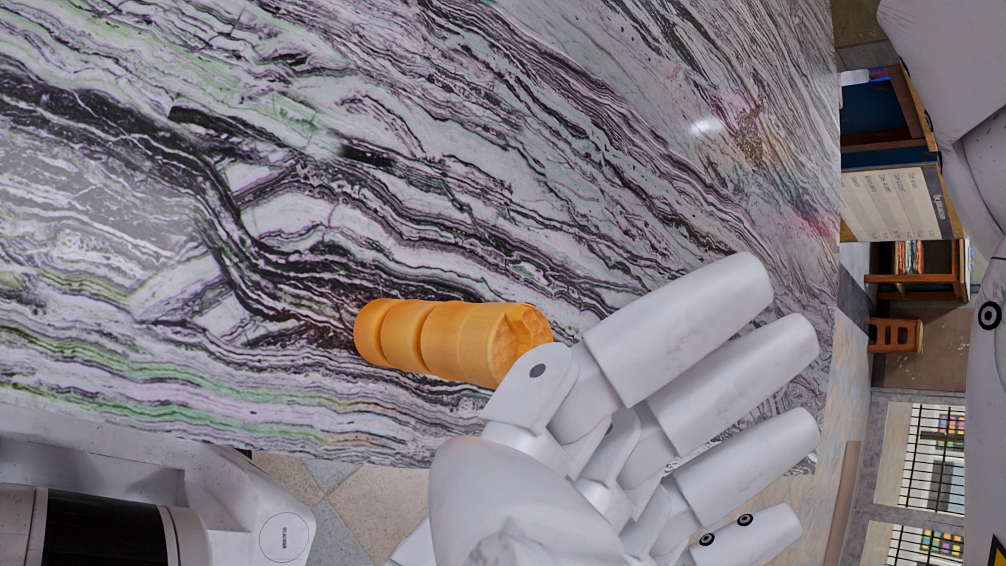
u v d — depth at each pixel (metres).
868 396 4.004
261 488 0.606
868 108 2.163
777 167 0.482
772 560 2.647
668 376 0.086
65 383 0.140
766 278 0.083
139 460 0.558
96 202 0.148
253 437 0.182
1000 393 0.113
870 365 4.009
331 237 0.203
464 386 0.243
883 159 2.075
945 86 0.142
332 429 0.202
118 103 0.151
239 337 0.180
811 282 0.542
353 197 0.209
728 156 0.411
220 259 0.176
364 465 1.114
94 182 0.147
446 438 0.236
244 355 0.181
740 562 0.106
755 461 0.100
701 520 0.103
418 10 0.227
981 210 0.142
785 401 0.493
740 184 0.424
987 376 0.118
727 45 0.423
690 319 0.083
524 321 0.155
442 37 0.236
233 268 0.179
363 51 0.210
